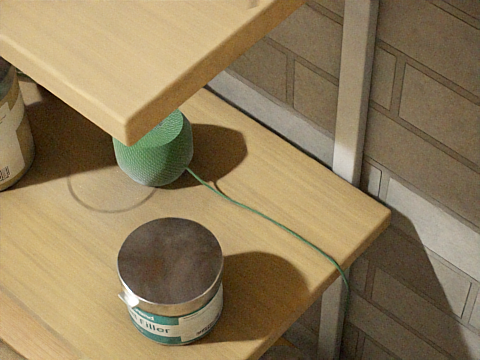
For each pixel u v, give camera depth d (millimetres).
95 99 569
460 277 1008
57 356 1313
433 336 1114
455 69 828
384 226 992
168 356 902
